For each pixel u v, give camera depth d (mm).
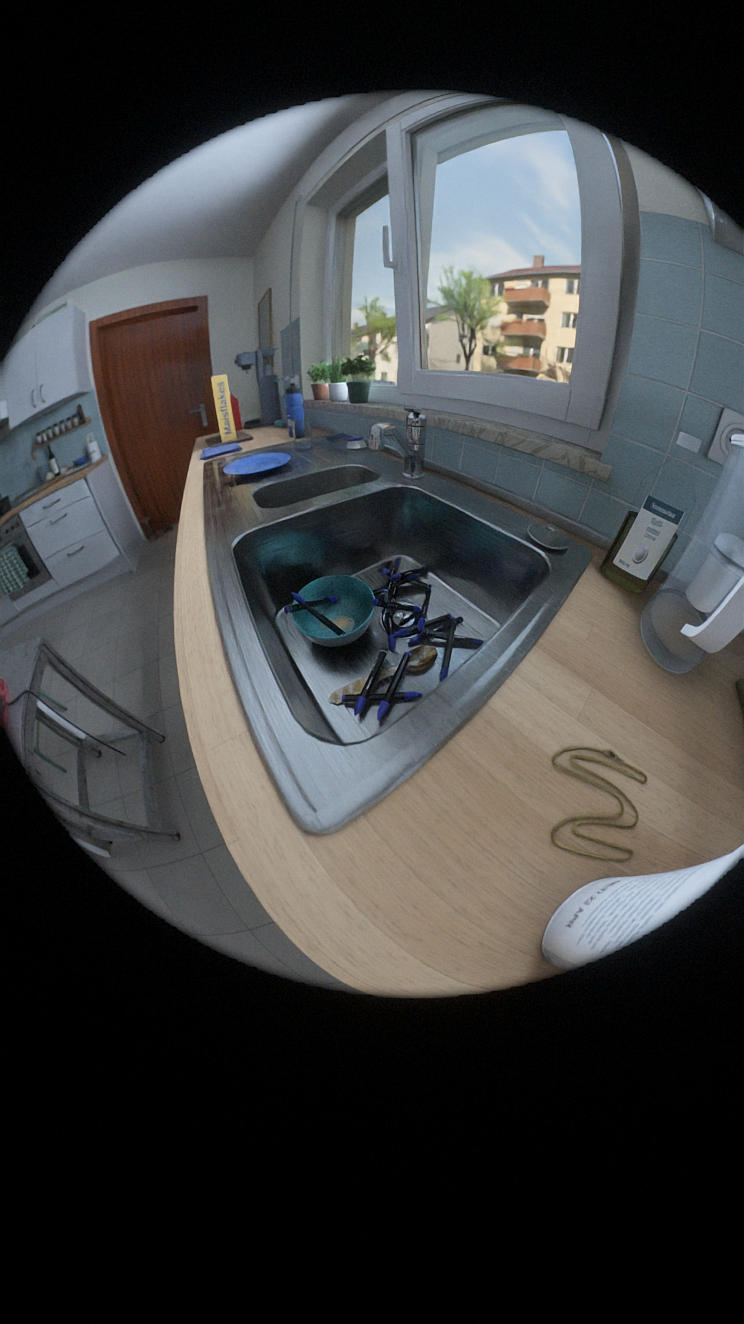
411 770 136
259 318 1385
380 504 537
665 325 190
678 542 291
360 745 149
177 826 367
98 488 1028
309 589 441
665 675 185
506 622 253
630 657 210
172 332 1201
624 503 348
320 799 114
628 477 329
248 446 865
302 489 595
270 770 122
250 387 1882
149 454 1557
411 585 549
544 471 444
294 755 135
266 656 200
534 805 114
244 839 80
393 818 111
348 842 95
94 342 699
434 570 575
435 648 422
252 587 371
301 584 479
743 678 152
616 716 161
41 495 621
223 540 338
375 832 102
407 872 82
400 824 108
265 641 233
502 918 51
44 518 685
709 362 167
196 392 1628
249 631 217
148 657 901
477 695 185
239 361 1029
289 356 1159
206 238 719
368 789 123
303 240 685
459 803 120
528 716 172
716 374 167
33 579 649
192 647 191
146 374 1228
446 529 508
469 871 81
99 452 1106
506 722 169
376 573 574
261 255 1074
